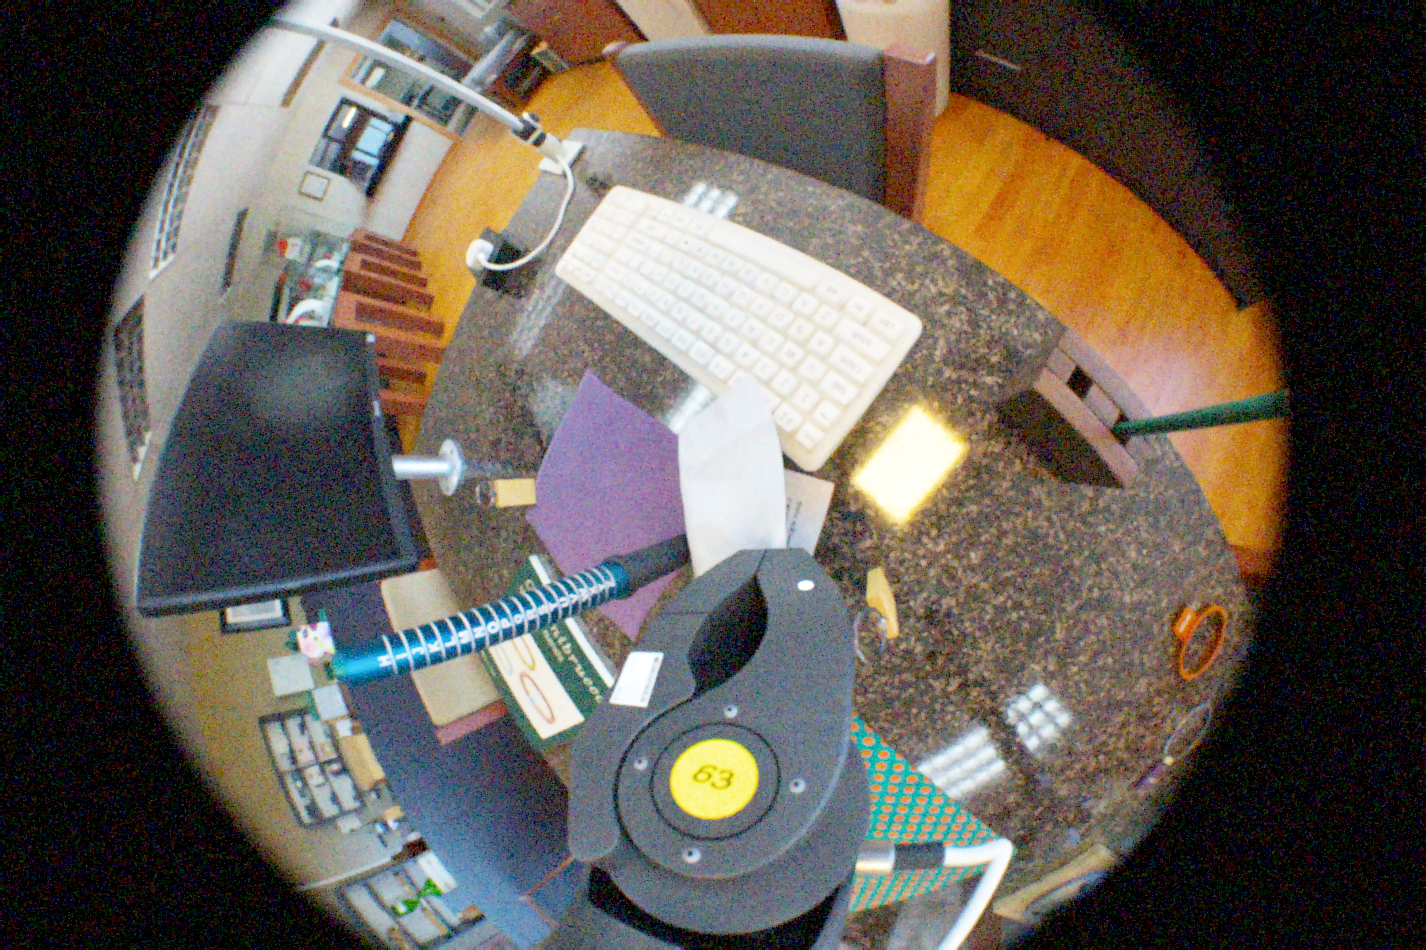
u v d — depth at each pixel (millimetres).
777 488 174
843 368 202
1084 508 135
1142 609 97
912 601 191
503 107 2584
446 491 494
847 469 219
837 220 224
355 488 254
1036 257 615
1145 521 106
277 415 224
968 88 598
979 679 159
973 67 488
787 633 84
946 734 162
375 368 390
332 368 328
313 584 168
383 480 286
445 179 3176
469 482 462
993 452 172
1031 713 131
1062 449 127
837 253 225
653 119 383
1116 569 116
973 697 158
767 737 57
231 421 170
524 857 723
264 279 2282
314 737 1141
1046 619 141
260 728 787
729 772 51
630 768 55
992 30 312
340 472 252
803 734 55
